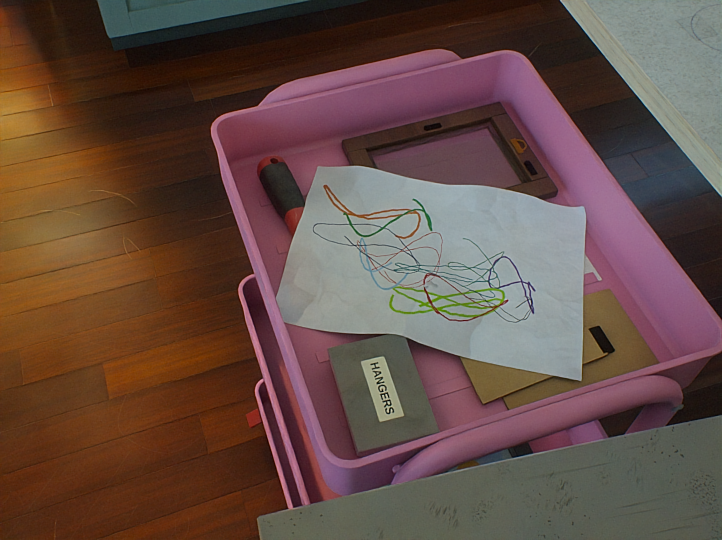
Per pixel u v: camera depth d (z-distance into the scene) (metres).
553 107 0.840
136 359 1.548
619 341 0.745
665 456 0.526
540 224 0.827
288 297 0.771
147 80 2.018
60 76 2.019
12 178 1.817
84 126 1.918
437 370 0.727
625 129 1.937
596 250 0.811
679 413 1.498
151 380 1.521
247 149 0.865
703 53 0.775
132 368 1.536
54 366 1.537
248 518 1.370
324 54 2.089
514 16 2.188
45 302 1.623
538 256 0.804
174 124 1.929
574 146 0.819
